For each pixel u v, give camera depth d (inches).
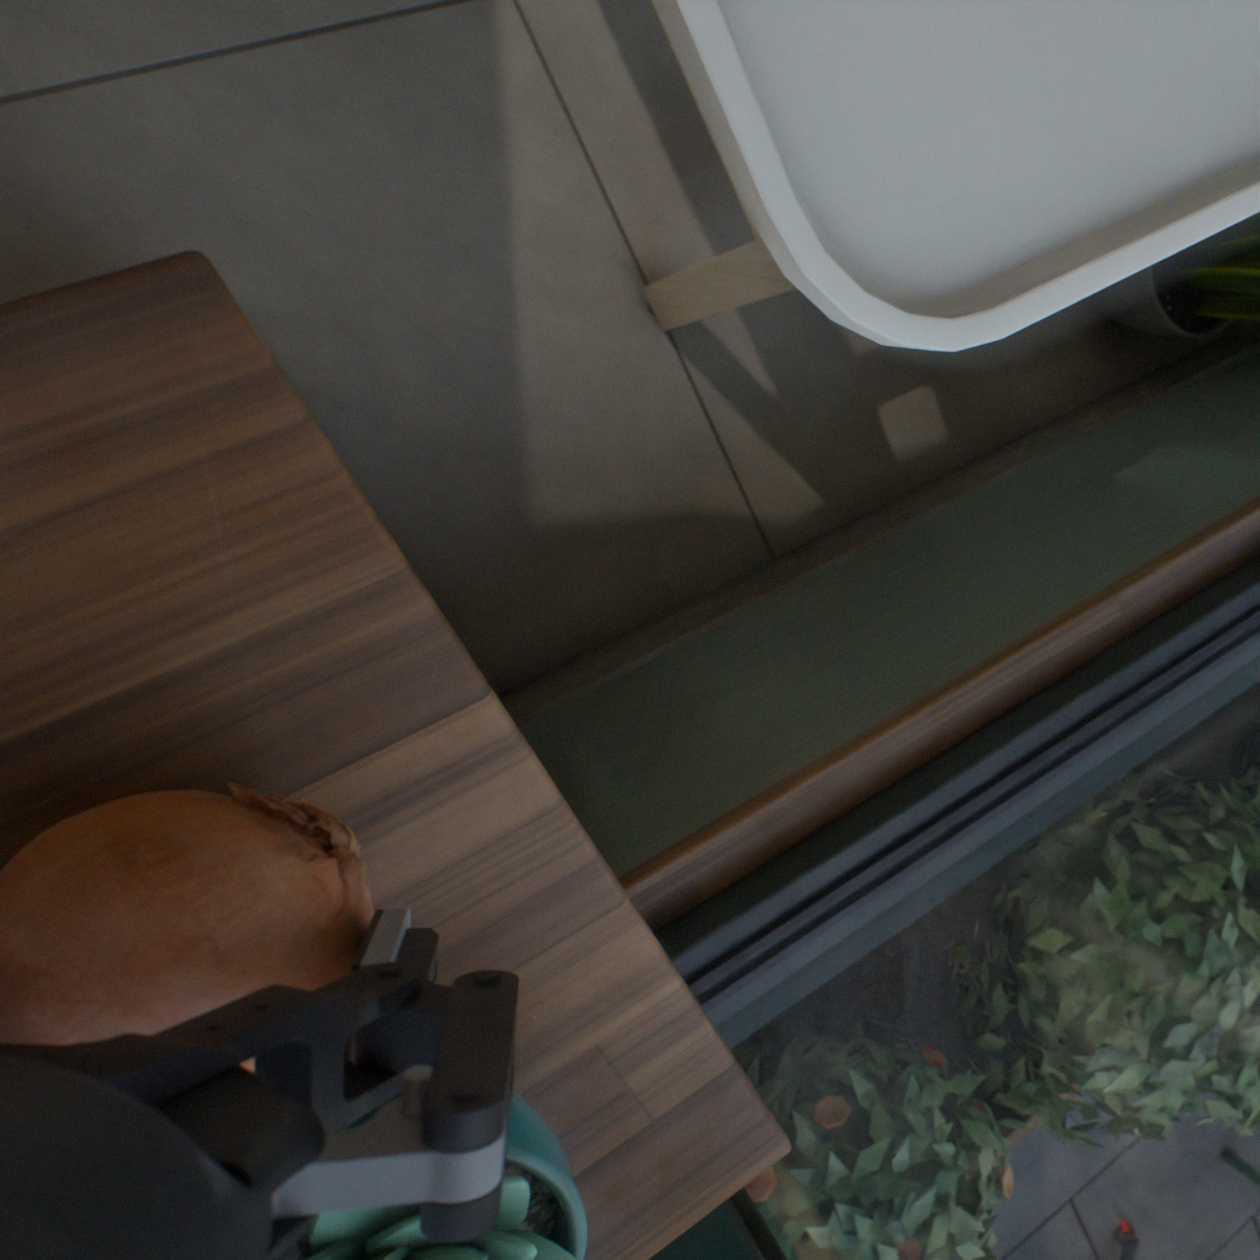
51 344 9.29
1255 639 32.85
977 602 34.80
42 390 9.33
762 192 12.05
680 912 25.68
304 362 32.90
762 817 26.27
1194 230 15.70
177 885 8.83
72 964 8.44
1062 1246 66.85
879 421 44.52
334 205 32.29
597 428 38.27
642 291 37.90
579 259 36.48
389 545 11.18
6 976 8.43
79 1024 8.48
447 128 33.38
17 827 10.04
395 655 11.47
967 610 34.48
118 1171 5.30
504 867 12.75
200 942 8.80
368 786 11.67
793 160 12.65
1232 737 42.46
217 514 10.27
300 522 10.67
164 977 8.65
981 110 13.84
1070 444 46.29
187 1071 6.91
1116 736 30.85
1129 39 14.81
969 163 13.95
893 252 13.68
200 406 9.98
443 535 36.36
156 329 9.66
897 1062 36.84
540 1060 13.68
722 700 33.66
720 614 39.60
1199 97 15.75
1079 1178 65.98
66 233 29.13
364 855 11.83
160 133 29.67
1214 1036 30.97
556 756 33.44
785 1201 28.21
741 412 41.09
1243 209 16.12
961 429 46.87
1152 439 43.98
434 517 36.06
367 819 11.75
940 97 13.48
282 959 9.25
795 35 12.29
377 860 11.92
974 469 46.31
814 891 26.29
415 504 35.64
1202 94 15.77
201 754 10.71
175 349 9.77
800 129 12.60
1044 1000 33.74
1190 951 31.71
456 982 8.86
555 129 35.05
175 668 10.40
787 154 12.60
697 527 41.31
